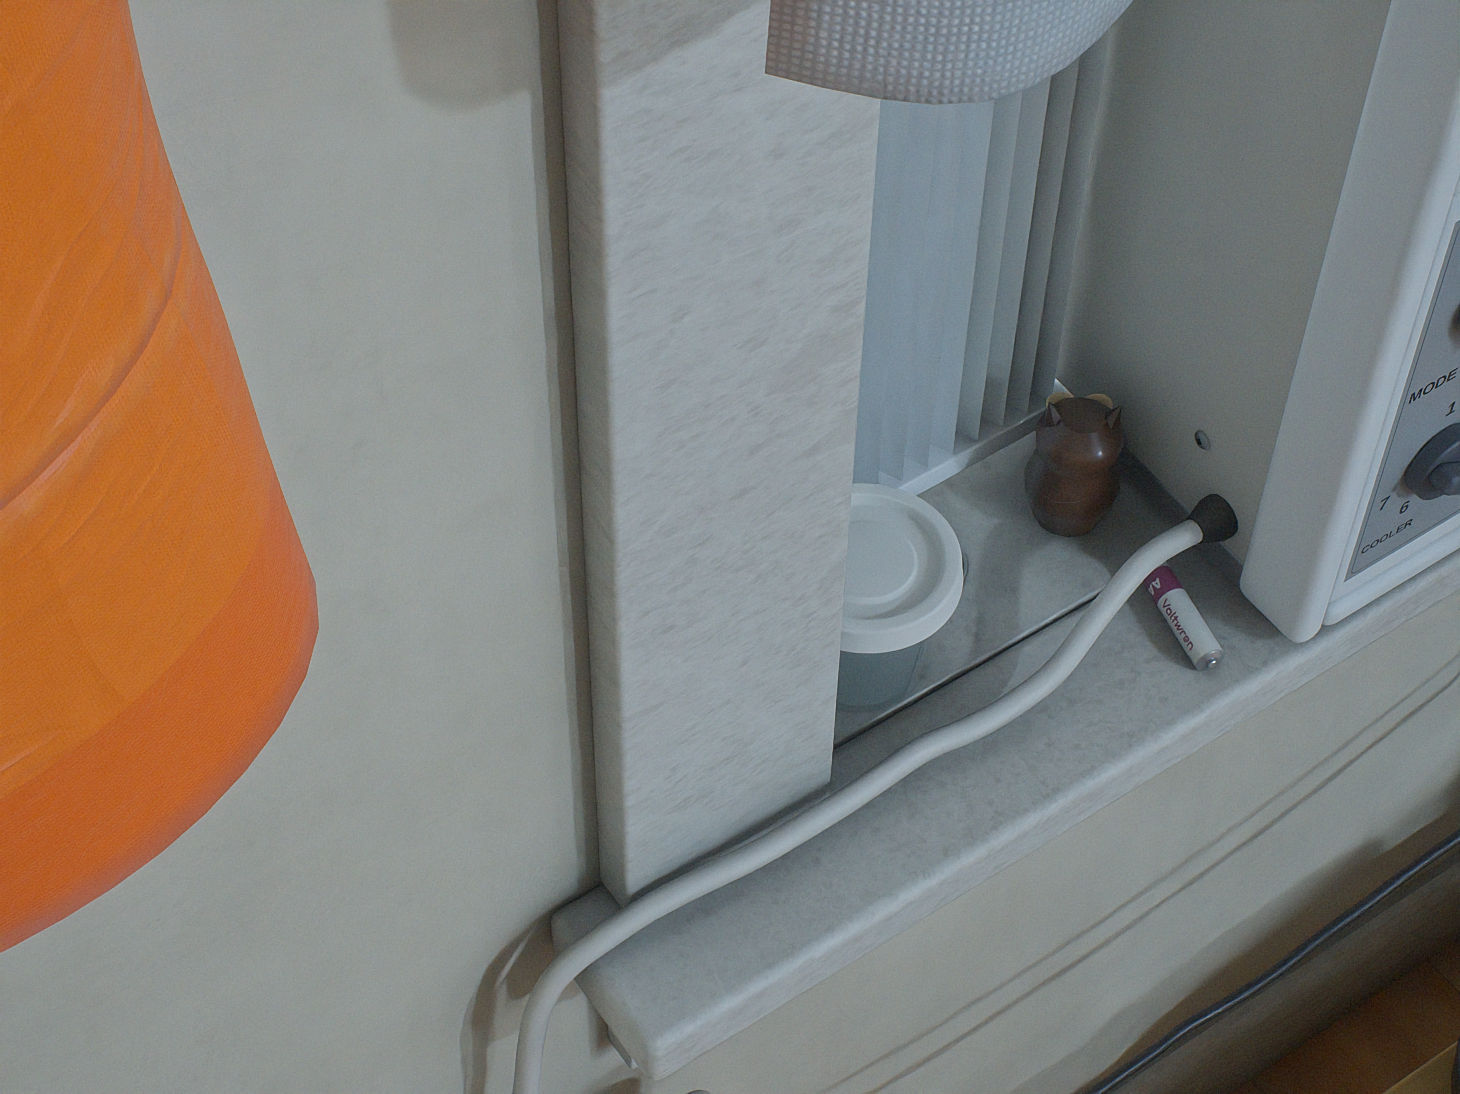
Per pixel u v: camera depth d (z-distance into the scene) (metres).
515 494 0.680
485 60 0.568
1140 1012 1.246
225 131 0.538
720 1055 0.993
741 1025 0.832
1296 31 0.752
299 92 0.543
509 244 0.613
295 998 0.784
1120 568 0.886
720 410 0.678
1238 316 0.839
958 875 0.854
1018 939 1.092
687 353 0.653
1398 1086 1.173
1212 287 0.844
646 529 0.694
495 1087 0.901
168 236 0.421
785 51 0.496
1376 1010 1.410
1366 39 0.728
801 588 0.762
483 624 0.711
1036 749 0.877
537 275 0.626
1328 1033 1.402
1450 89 0.706
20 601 0.409
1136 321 0.890
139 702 0.442
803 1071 1.052
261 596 0.463
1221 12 0.777
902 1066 1.112
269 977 0.767
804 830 0.838
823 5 0.484
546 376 0.654
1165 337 0.880
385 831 0.751
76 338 0.398
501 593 0.706
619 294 0.621
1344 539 0.856
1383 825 1.271
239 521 0.450
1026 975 1.125
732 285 0.645
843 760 0.874
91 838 0.451
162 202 0.419
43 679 0.422
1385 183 0.746
